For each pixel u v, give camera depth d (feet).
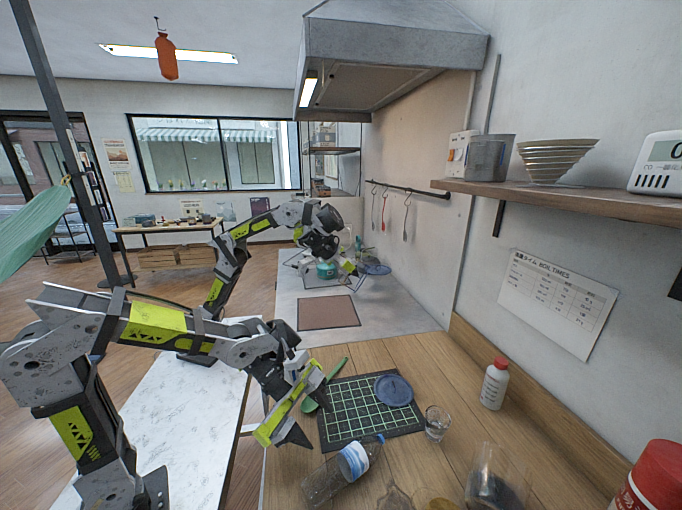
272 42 7.933
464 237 2.449
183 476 1.729
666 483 0.905
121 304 1.132
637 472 1.004
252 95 12.598
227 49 8.405
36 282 10.429
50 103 5.205
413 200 3.391
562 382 1.667
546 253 1.711
